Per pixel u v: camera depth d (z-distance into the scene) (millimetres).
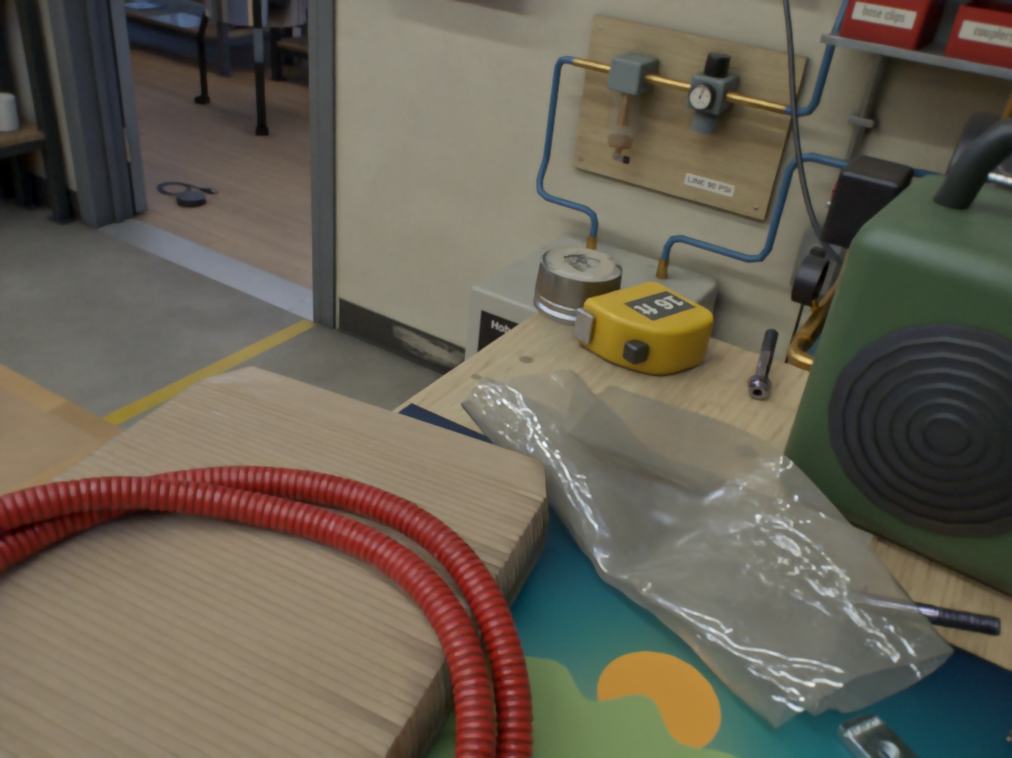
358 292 2368
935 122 1483
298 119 4145
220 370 2226
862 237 431
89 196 2819
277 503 372
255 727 297
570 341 649
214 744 290
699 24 1622
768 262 1734
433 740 346
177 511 368
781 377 634
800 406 486
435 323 2266
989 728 381
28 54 2614
